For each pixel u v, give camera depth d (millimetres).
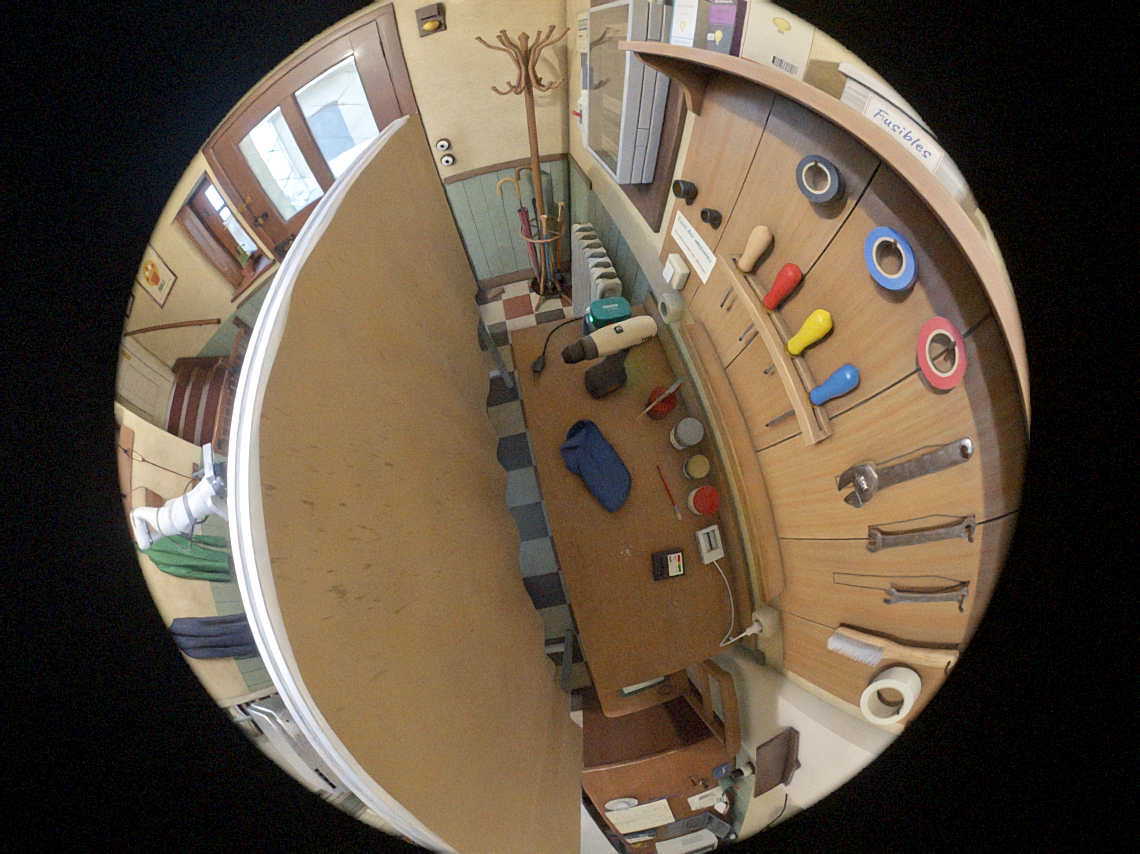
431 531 274
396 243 315
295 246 153
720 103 227
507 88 693
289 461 118
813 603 319
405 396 313
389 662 132
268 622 63
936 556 94
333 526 138
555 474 744
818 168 143
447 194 1202
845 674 176
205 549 476
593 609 633
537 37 402
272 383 110
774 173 235
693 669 899
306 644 72
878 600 174
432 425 358
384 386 259
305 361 140
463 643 248
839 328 247
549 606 1381
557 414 793
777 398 409
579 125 670
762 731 308
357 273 215
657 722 745
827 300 252
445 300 523
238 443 97
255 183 434
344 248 187
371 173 219
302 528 109
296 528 104
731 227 383
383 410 242
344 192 190
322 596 103
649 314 884
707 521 696
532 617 573
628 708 809
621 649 592
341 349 192
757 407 471
